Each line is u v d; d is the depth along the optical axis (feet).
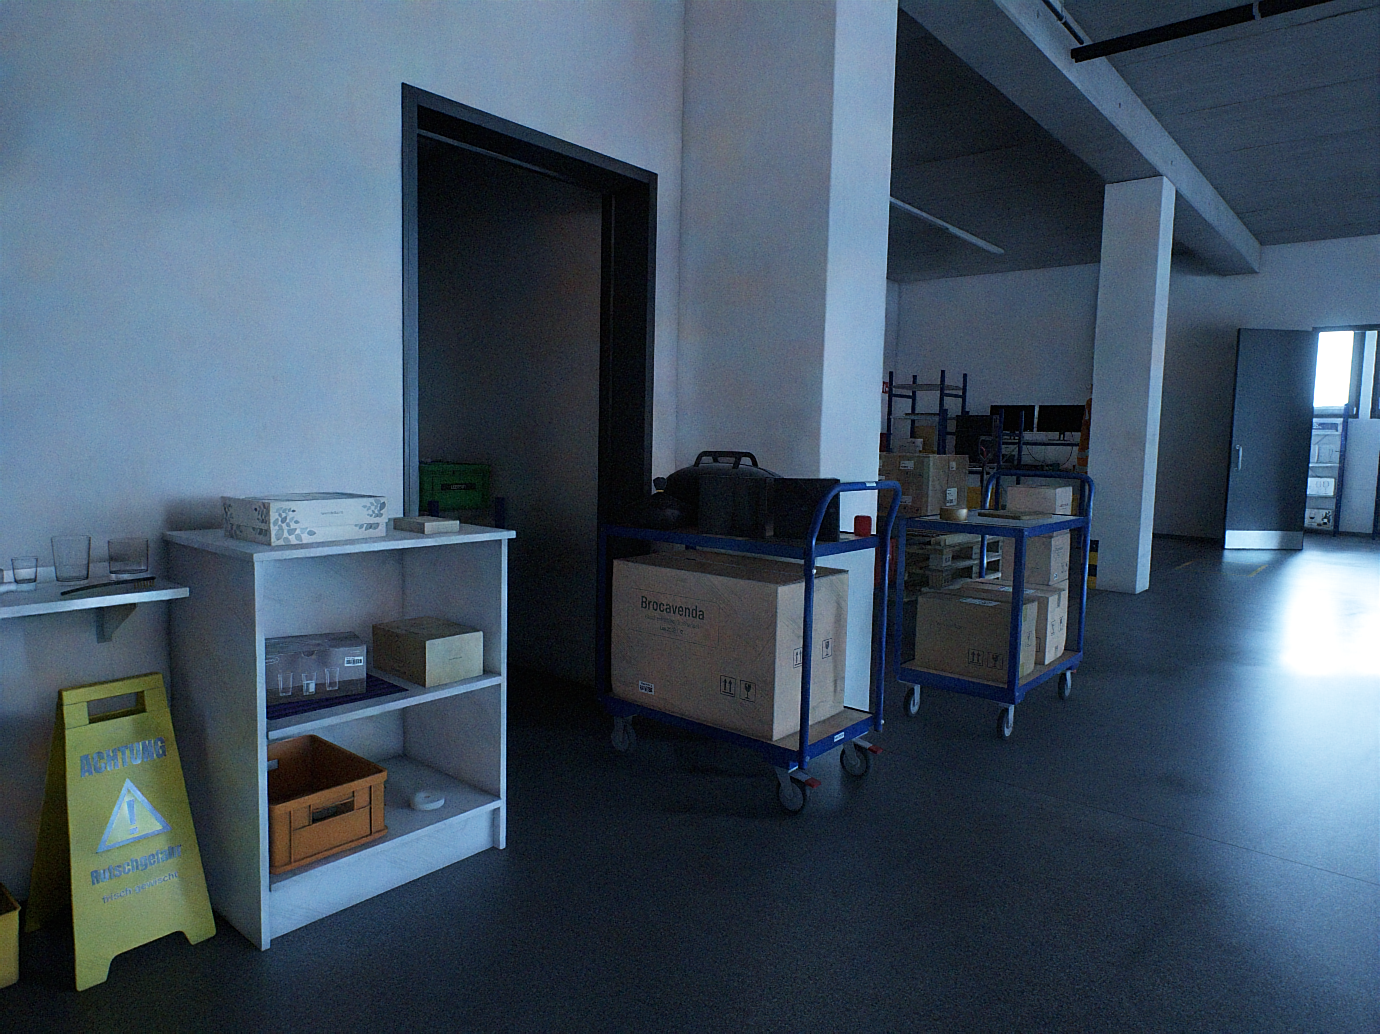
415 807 7.769
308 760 8.008
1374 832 8.905
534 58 9.800
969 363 41.722
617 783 9.711
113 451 6.948
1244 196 27.401
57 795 6.456
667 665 9.934
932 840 8.502
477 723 8.244
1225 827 8.942
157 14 6.963
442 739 8.627
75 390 6.725
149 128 6.977
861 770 9.918
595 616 13.268
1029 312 39.815
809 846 8.318
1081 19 16.205
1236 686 14.231
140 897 6.316
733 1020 5.817
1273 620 19.761
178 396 7.278
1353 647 17.238
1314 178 25.419
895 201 28.492
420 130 9.450
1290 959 6.657
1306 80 18.662
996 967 6.470
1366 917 7.280
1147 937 6.910
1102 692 13.710
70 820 6.087
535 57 9.810
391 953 6.472
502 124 9.506
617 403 11.861
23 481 6.517
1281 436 33.051
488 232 14.455
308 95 7.917
